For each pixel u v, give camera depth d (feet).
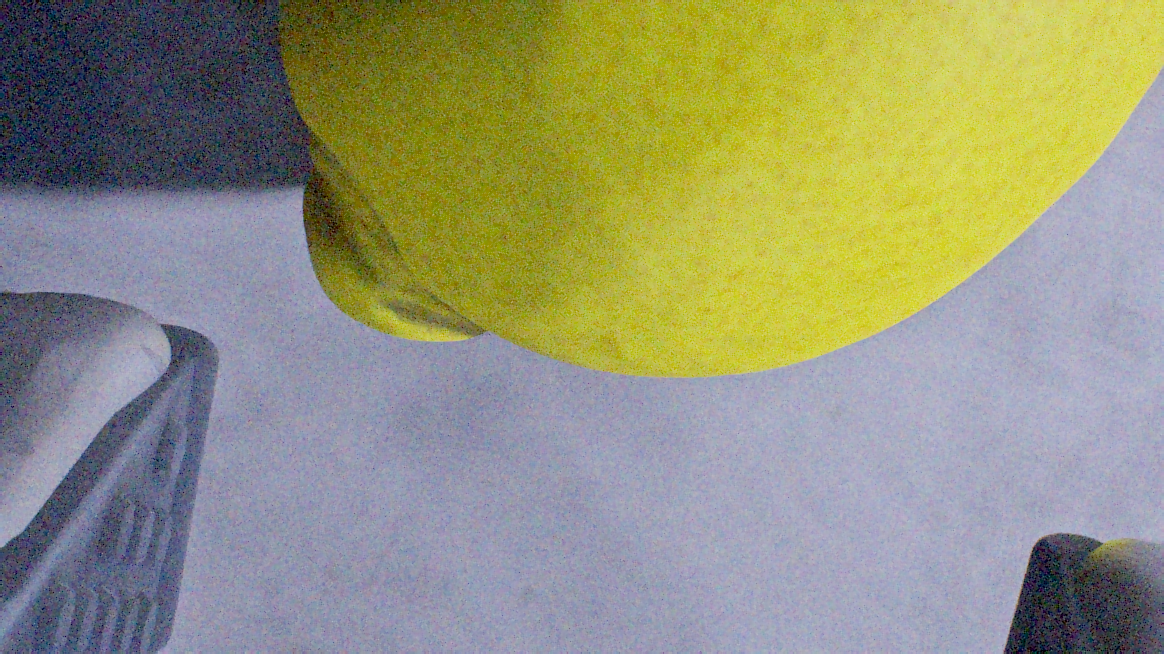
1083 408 1.103
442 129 0.836
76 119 1.011
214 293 1.033
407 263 0.879
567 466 1.071
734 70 0.804
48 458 0.396
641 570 1.085
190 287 1.031
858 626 1.105
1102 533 1.115
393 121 0.846
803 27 0.801
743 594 1.094
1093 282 1.092
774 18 0.800
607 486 1.075
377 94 0.847
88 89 1.009
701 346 0.871
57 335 0.425
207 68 1.015
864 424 1.088
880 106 0.814
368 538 1.063
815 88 0.807
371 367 1.049
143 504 0.421
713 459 1.080
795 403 1.081
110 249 1.023
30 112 1.008
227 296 1.034
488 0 0.813
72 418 0.408
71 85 1.008
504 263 0.853
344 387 1.049
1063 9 0.827
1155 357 1.103
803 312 0.864
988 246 0.883
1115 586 0.421
